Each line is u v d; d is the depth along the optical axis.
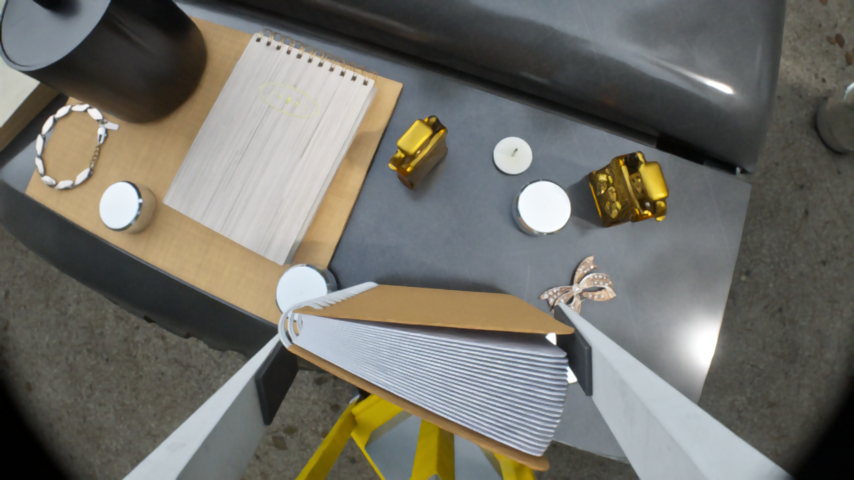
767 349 1.184
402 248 0.269
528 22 0.251
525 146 0.274
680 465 0.071
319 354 0.126
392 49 0.314
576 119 0.295
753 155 0.259
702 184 0.269
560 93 0.271
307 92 0.275
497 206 0.272
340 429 0.908
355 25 0.285
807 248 1.245
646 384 0.094
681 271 0.257
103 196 0.264
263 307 0.260
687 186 0.269
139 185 0.271
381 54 0.313
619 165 0.223
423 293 0.223
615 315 0.253
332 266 0.268
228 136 0.272
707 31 0.248
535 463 0.117
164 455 0.081
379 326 0.129
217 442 0.092
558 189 0.255
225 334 0.417
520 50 0.256
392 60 0.299
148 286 0.398
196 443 0.086
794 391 1.147
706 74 0.243
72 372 1.262
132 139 0.290
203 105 0.293
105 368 1.263
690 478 0.068
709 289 0.254
